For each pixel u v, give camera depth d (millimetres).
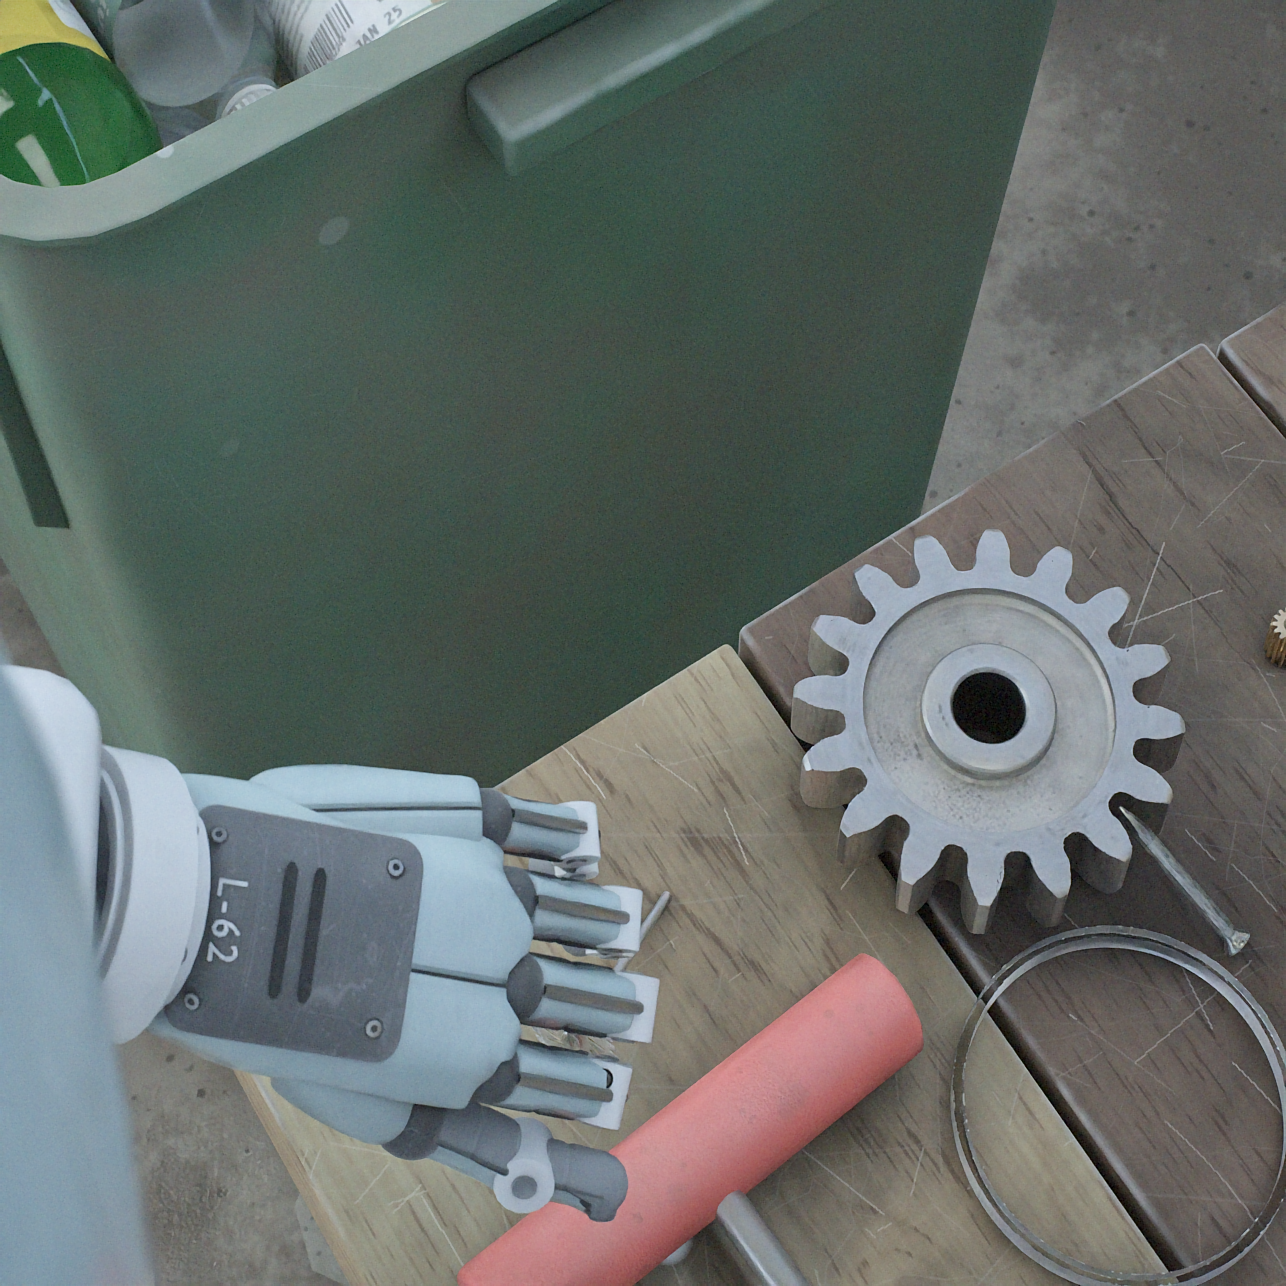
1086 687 610
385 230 911
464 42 843
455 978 453
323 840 449
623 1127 580
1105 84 1747
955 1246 568
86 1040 110
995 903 586
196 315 883
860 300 1151
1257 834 616
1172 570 651
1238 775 623
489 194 932
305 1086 455
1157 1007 594
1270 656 639
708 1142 553
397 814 458
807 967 599
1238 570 651
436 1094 456
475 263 958
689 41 885
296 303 911
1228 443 669
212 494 964
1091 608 616
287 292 904
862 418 1235
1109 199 1699
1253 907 606
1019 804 595
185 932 429
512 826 469
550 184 950
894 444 1276
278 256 886
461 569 1113
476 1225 569
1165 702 633
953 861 592
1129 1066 587
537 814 472
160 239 844
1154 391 677
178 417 919
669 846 614
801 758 625
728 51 900
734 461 1190
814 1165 576
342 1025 446
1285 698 633
